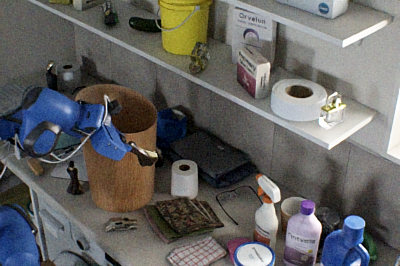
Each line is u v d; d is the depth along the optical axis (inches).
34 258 63.50
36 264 63.89
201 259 73.86
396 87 67.68
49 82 105.66
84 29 110.18
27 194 108.59
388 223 75.72
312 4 64.22
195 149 90.84
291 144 83.35
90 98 81.59
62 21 110.44
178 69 79.17
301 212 69.75
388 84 68.90
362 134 74.34
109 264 81.25
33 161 89.23
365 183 76.25
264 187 72.58
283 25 77.14
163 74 98.11
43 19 107.30
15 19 103.11
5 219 66.15
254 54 72.74
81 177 88.30
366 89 71.46
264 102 72.43
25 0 103.01
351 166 76.97
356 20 63.49
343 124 68.65
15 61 106.55
